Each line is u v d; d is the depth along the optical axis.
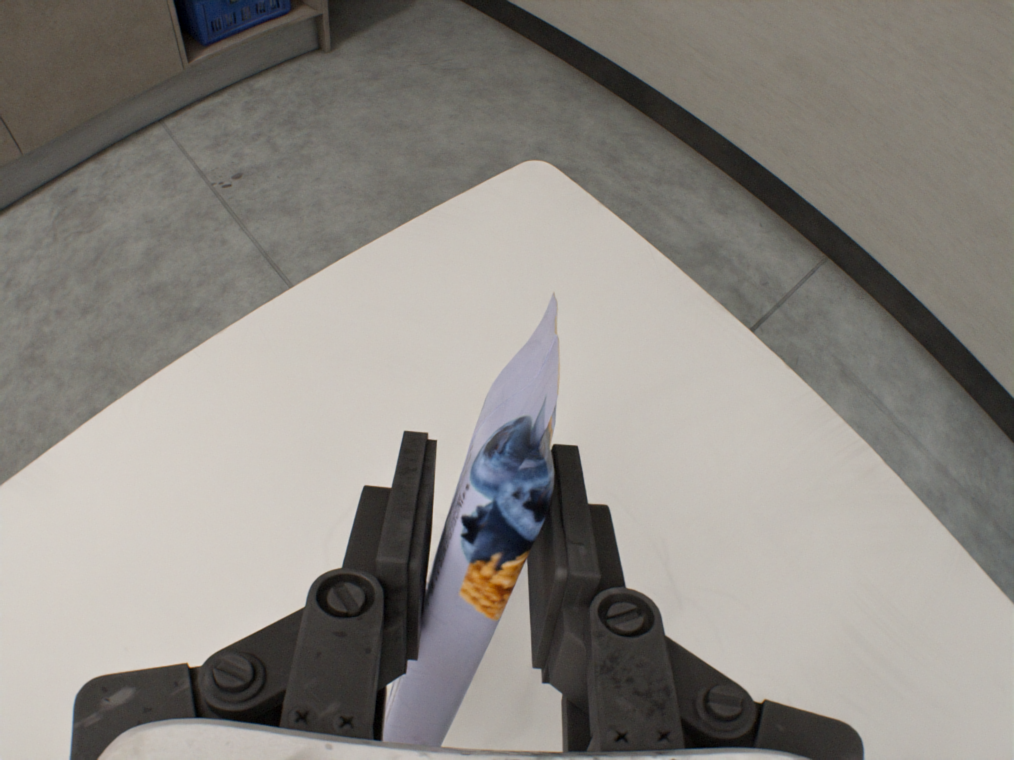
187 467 0.343
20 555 0.299
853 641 0.329
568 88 1.788
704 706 0.087
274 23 1.587
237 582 0.315
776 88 1.377
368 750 0.065
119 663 0.281
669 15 1.476
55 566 0.300
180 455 0.346
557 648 0.104
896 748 0.295
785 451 0.391
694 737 0.085
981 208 1.115
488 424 0.117
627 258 0.458
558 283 0.439
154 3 1.252
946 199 1.177
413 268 0.432
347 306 0.411
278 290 1.305
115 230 1.352
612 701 0.082
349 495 0.347
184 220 1.383
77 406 1.115
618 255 0.459
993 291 1.190
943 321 1.351
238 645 0.088
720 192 1.620
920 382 1.377
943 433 1.309
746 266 1.488
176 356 1.199
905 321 1.448
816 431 0.401
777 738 0.084
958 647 0.329
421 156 1.559
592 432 0.383
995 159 1.030
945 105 1.056
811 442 0.396
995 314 1.213
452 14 1.973
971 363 1.333
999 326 1.219
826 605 0.340
